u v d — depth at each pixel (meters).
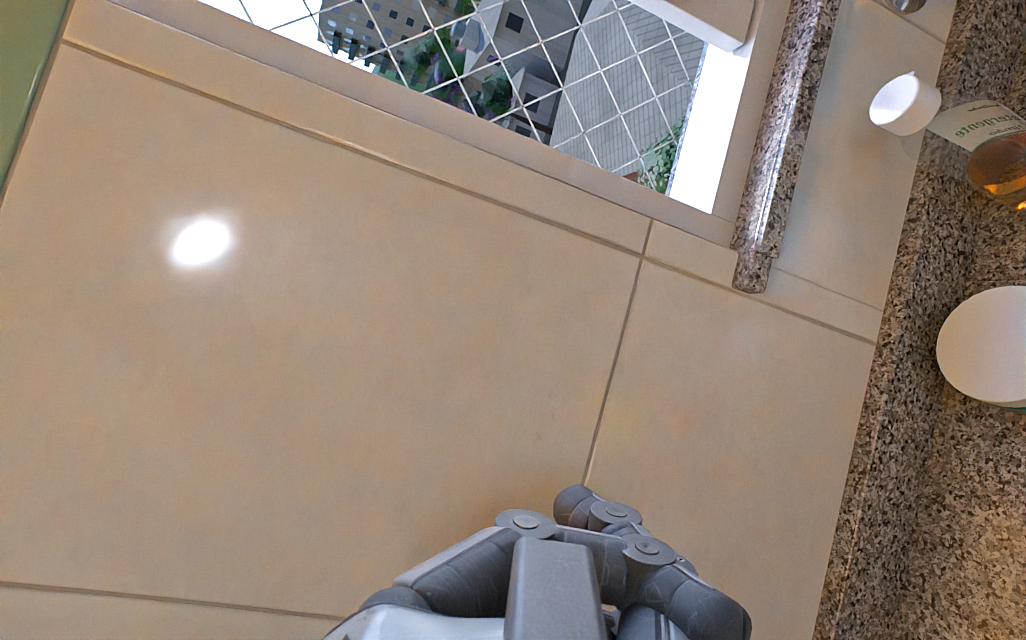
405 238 0.403
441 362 0.412
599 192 0.467
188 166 0.359
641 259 0.466
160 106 0.354
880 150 0.546
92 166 0.343
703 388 0.484
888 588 0.526
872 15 0.541
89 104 0.342
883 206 0.548
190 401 0.360
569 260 0.443
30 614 0.336
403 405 0.403
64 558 0.340
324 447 0.387
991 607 0.471
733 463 0.494
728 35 0.519
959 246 0.553
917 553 0.530
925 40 0.563
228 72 0.366
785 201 0.482
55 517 0.339
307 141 0.382
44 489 0.337
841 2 0.529
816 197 0.522
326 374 0.387
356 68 0.405
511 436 0.429
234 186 0.368
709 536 0.487
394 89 0.414
